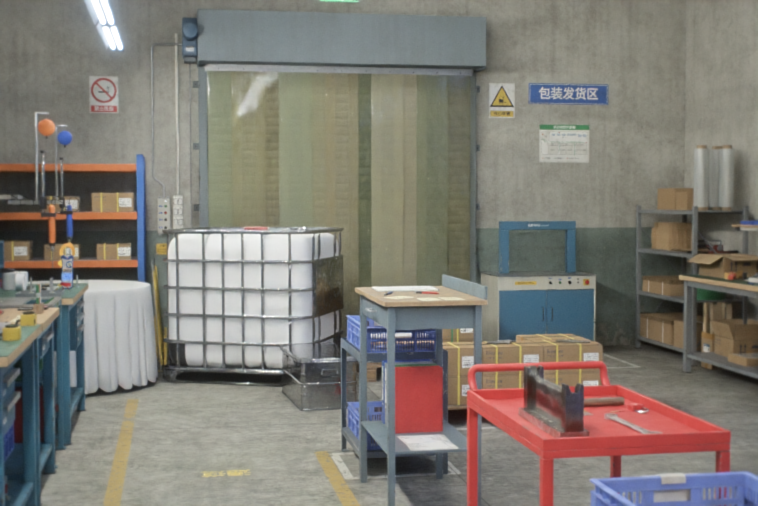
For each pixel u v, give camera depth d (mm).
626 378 8852
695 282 8954
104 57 9859
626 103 10756
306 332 8481
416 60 9959
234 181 10072
